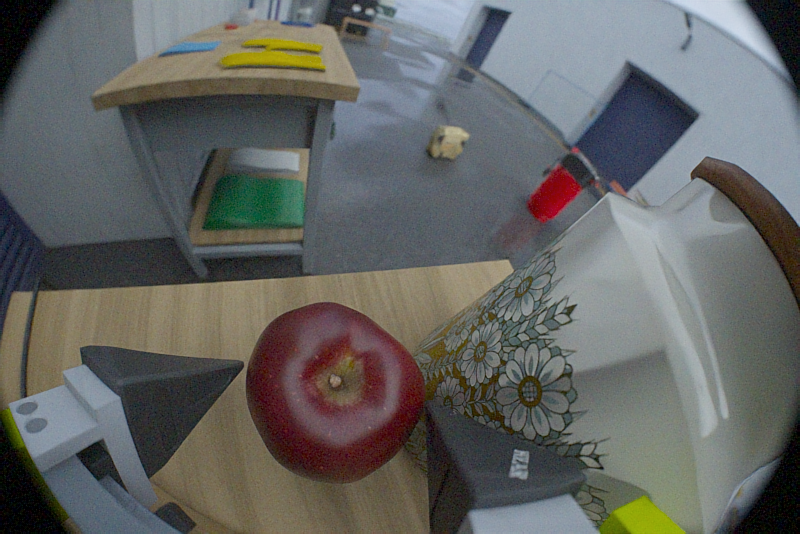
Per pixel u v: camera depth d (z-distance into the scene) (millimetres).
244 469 93
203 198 845
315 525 86
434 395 109
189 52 350
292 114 494
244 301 151
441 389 106
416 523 102
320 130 526
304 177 1118
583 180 1703
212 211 785
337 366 82
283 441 56
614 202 60
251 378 68
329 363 78
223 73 313
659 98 4289
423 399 86
